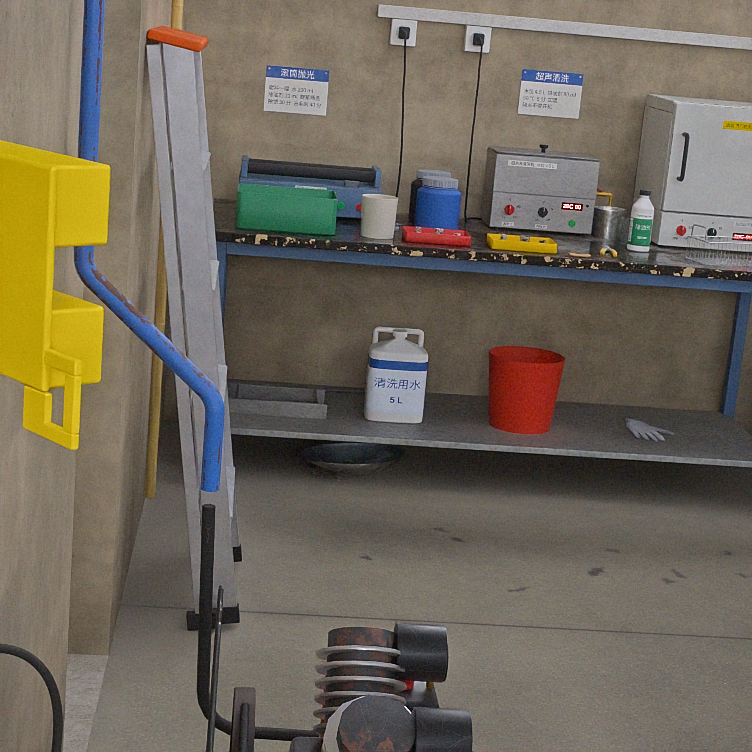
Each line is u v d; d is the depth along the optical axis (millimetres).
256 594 3958
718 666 3766
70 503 2439
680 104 4890
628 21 5242
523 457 5410
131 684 3386
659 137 5058
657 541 4648
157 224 4293
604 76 5280
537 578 4250
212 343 3561
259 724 3254
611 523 4777
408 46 5209
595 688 3578
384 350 4961
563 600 4105
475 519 4700
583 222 5085
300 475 4979
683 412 5493
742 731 3424
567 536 4620
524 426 5009
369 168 5127
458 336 5460
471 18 5178
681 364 5543
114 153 3253
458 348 5470
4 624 1784
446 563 4303
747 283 4724
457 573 4233
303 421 4935
